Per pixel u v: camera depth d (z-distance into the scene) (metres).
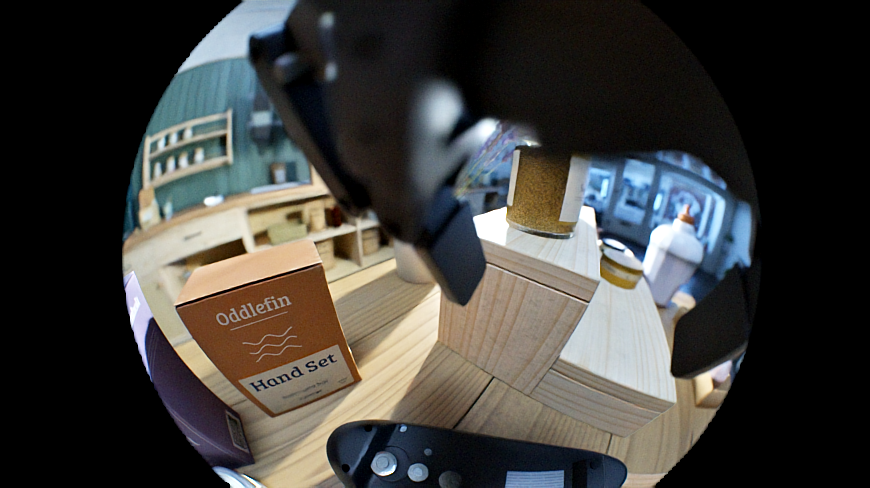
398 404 0.141
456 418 0.132
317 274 0.102
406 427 0.098
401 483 0.059
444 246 0.053
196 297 0.053
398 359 0.186
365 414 0.127
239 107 0.771
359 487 0.052
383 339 0.209
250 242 0.932
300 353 0.107
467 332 0.177
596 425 0.104
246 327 0.077
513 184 0.158
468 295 0.074
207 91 0.478
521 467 0.064
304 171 1.408
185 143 0.503
